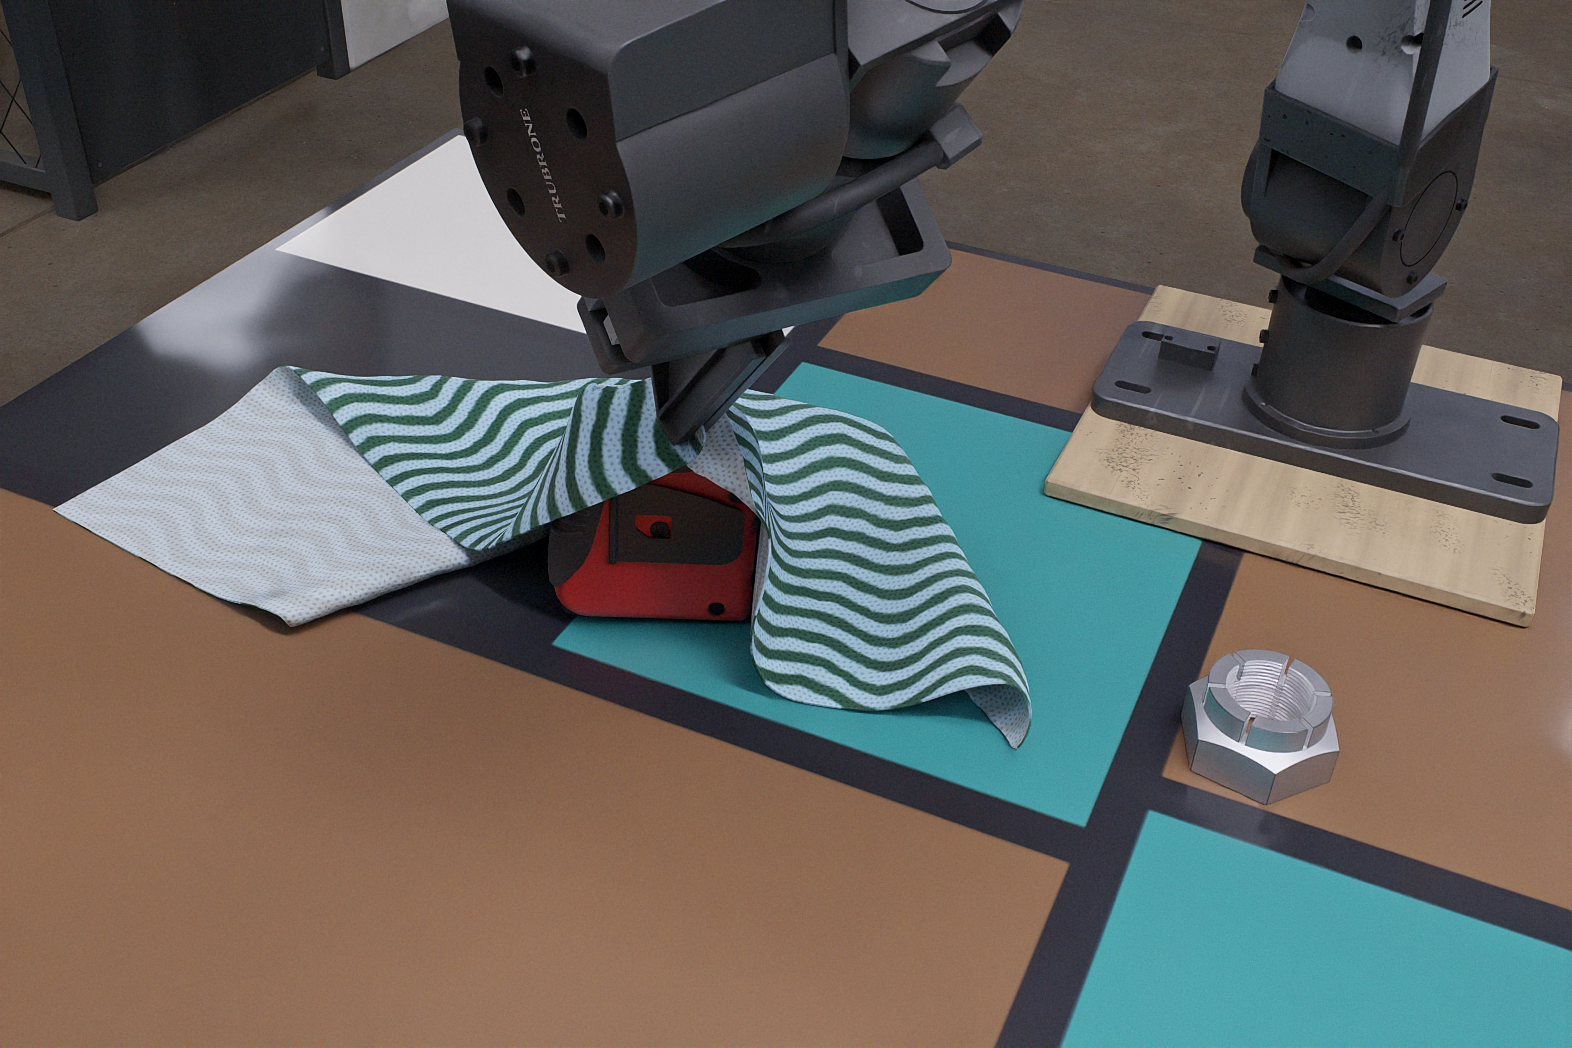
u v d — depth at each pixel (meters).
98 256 2.658
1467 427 0.673
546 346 0.739
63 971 0.453
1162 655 0.578
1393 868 0.500
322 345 0.734
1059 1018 0.451
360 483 0.642
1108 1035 0.447
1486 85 0.570
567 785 0.517
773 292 0.433
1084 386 0.727
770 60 0.323
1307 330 0.640
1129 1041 0.446
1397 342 0.633
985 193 2.969
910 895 0.485
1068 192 2.985
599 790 0.516
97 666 0.555
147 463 0.652
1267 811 0.518
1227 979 0.464
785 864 0.493
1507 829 0.515
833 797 0.517
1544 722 0.557
